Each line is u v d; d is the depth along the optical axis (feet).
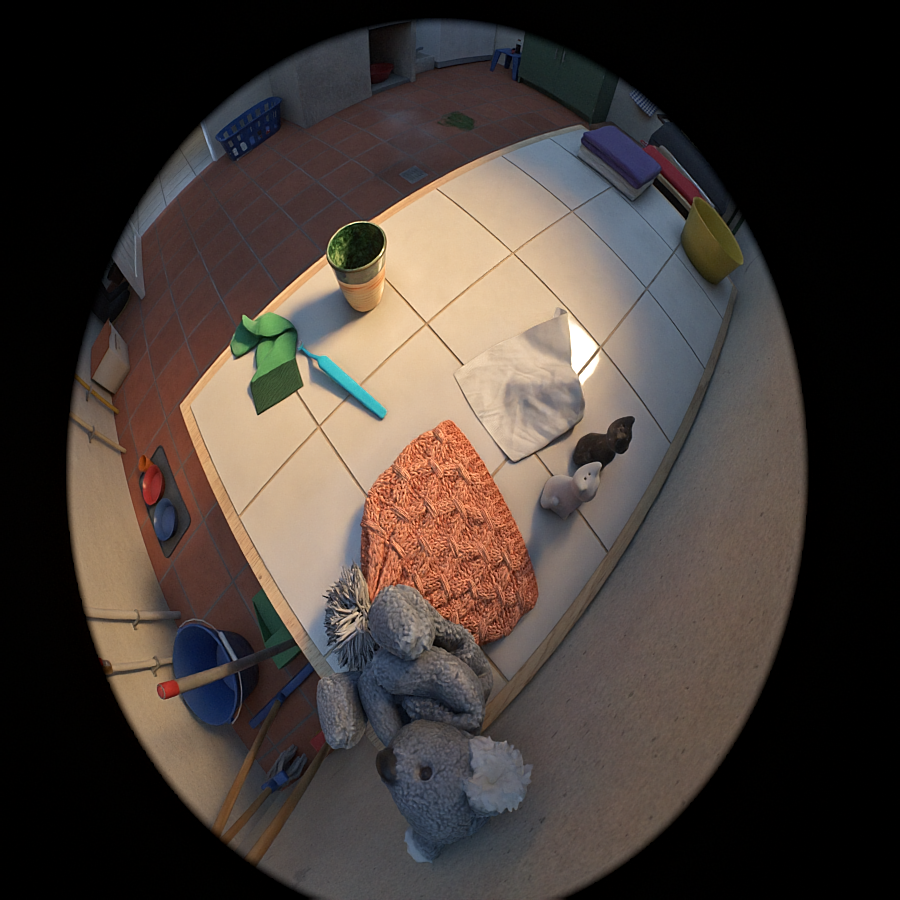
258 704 3.408
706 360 1.715
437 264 1.733
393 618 0.933
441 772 0.726
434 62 6.402
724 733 0.343
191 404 1.535
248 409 1.536
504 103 6.078
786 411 0.669
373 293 1.528
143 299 4.617
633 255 1.849
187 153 6.022
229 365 1.584
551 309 1.701
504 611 1.299
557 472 1.521
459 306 1.678
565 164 2.032
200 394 1.548
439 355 1.616
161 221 5.174
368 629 1.183
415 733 0.822
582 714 0.877
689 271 1.890
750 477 0.789
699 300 1.829
